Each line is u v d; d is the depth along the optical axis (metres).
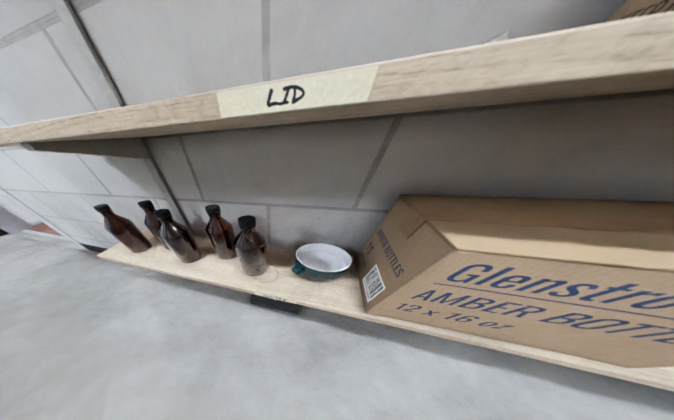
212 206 0.379
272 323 0.686
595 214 0.198
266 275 0.429
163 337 0.667
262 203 0.435
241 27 0.220
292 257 0.483
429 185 0.295
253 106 0.118
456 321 0.259
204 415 0.472
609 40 0.067
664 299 0.145
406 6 0.177
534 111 0.203
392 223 0.298
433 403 0.462
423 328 0.294
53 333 0.712
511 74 0.079
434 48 0.191
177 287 0.888
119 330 0.704
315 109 0.110
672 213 0.190
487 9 0.166
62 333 0.709
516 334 0.242
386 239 0.304
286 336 0.639
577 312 0.181
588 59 0.071
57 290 0.927
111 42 0.272
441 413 0.446
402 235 0.258
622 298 0.155
